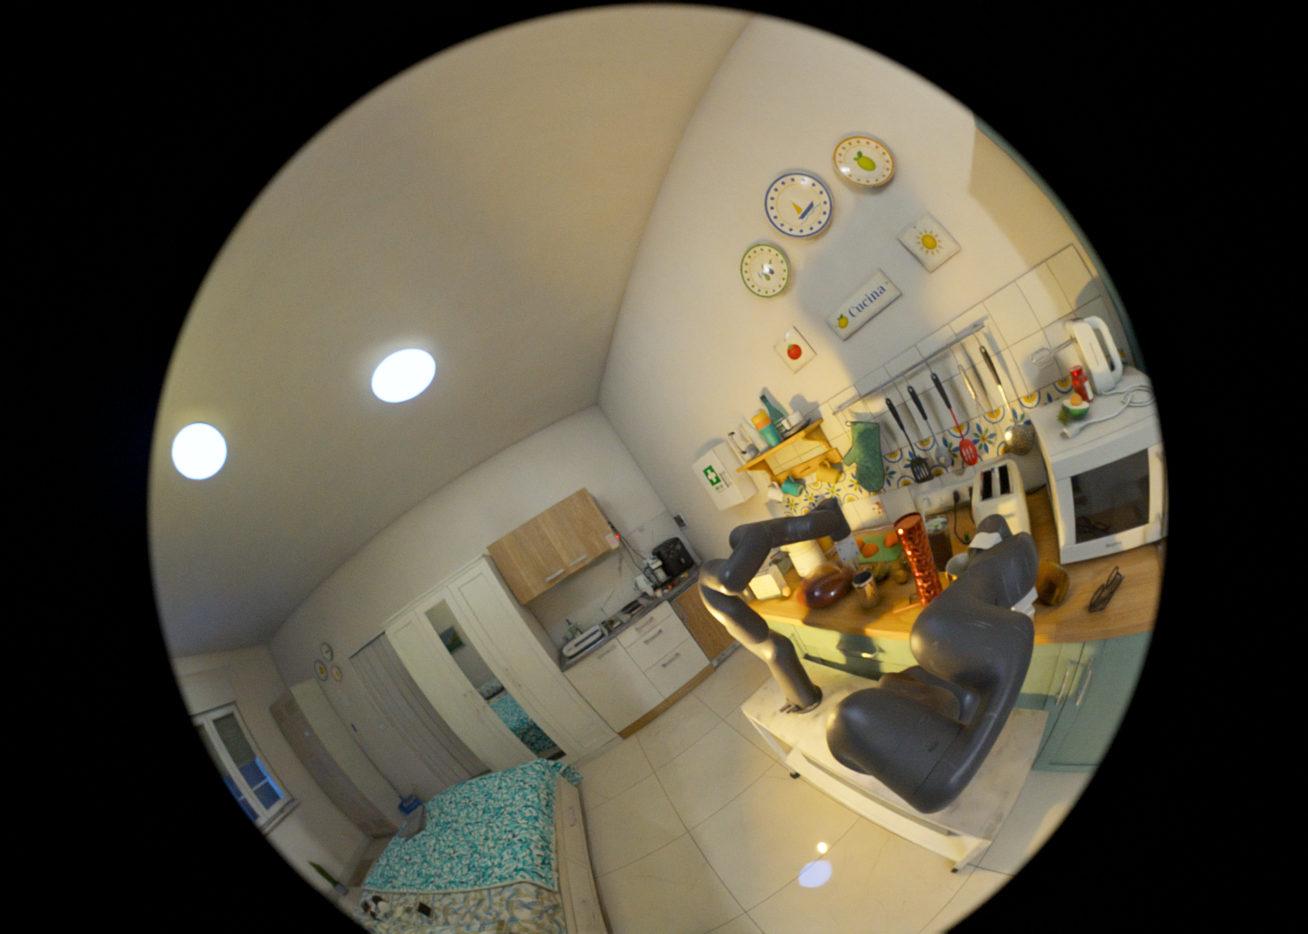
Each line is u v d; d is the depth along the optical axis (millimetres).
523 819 782
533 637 1916
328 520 1278
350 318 536
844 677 723
